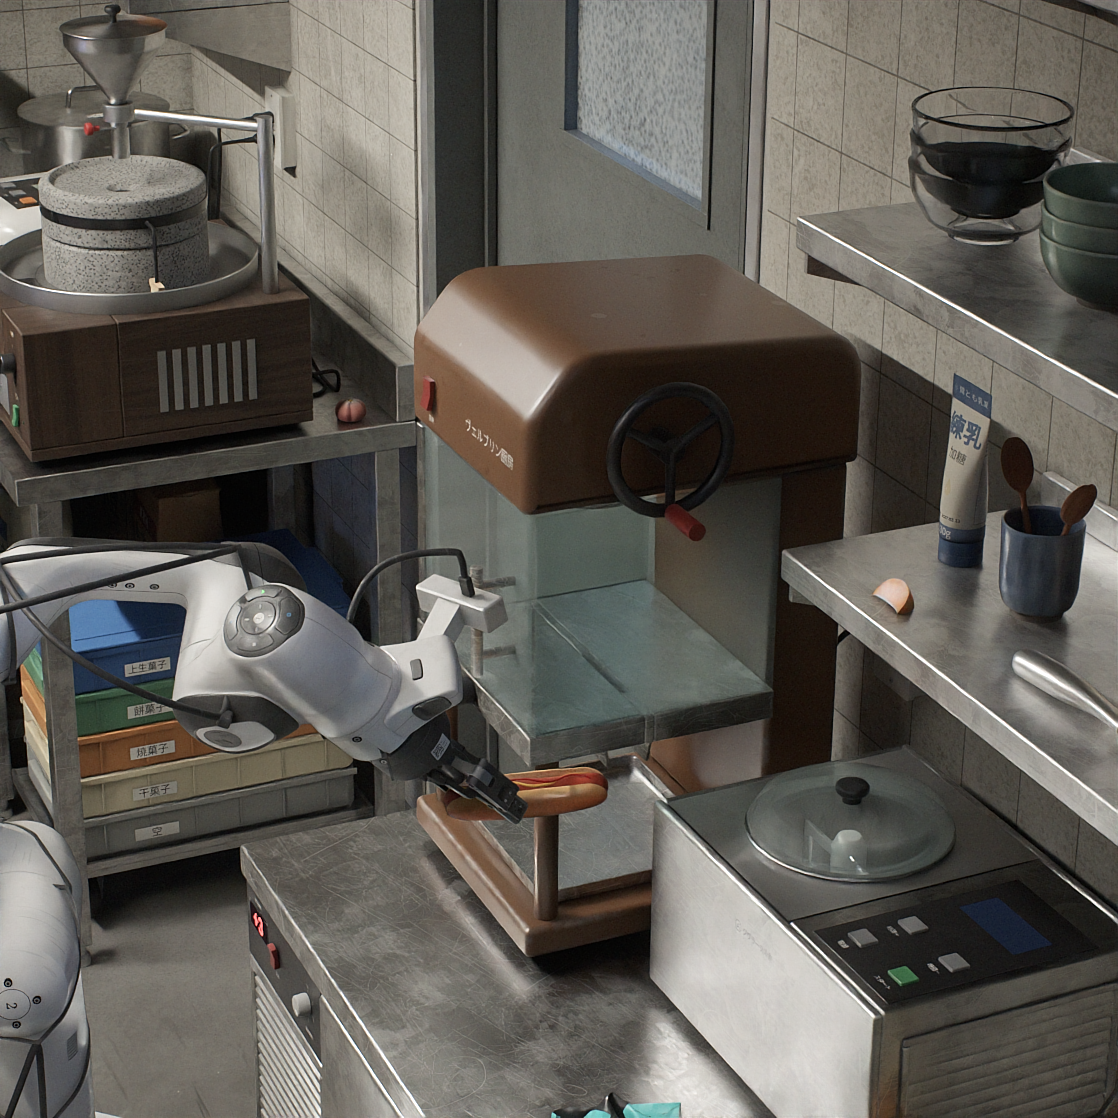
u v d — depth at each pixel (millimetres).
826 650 2680
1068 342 1979
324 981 2655
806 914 2358
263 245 3883
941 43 2540
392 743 2308
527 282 2624
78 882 2466
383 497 4044
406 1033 2553
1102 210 1984
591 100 3556
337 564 4505
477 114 3801
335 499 4460
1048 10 2371
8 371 3805
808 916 2443
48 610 2284
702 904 2480
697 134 3288
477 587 2510
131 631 4104
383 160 3991
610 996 2613
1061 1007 2305
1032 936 2324
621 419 2427
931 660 2186
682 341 2484
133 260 3866
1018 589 2234
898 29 2606
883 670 2779
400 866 2834
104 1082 3863
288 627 2209
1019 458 2267
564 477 2462
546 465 2450
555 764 2586
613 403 2454
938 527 2434
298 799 4301
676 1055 2523
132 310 3822
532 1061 2512
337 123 4154
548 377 2441
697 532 2440
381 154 3995
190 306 3854
